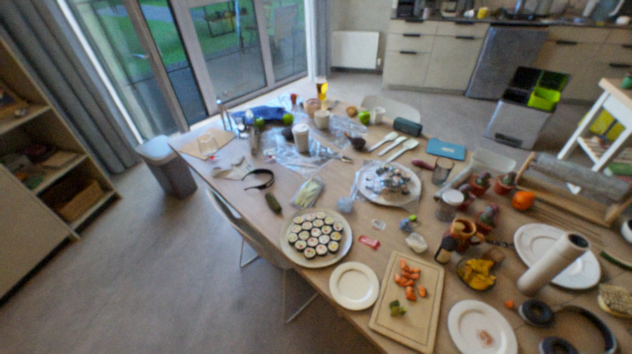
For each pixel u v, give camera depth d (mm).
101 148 2362
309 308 1601
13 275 1634
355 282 917
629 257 959
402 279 903
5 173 1539
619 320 806
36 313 1612
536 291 841
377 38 3736
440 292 878
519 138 2653
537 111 2435
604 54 2867
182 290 1702
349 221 1120
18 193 1605
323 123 1602
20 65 1528
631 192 974
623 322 801
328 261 974
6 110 1601
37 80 1874
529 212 1127
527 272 847
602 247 993
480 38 3050
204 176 1355
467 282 894
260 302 1635
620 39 2749
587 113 2868
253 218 1146
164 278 1766
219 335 1504
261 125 1626
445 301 868
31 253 1713
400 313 826
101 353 1447
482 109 3293
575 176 1044
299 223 1078
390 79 3608
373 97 1850
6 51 1473
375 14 3631
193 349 1454
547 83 2476
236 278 1754
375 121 1672
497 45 2996
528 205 1094
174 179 2136
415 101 3488
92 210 2074
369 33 3716
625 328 789
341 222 1104
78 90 2078
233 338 1491
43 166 1879
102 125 2301
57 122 1800
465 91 3522
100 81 2165
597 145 1947
